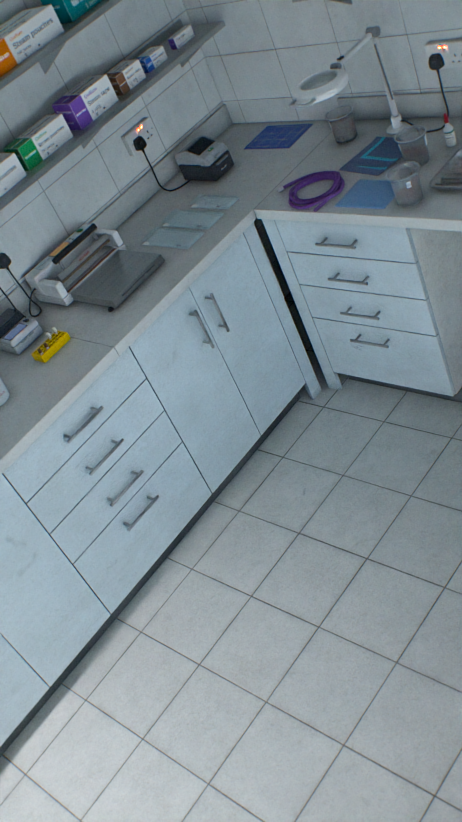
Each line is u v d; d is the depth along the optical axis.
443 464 3.166
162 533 3.212
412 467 3.213
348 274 3.129
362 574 2.948
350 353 3.456
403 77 3.138
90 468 2.872
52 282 3.133
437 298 3.020
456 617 2.694
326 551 3.080
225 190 3.376
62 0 2.939
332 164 3.191
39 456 2.744
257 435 3.485
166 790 2.644
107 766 2.784
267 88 3.580
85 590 2.998
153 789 2.663
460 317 3.160
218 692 2.827
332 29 3.183
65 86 3.228
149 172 3.567
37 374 2.905
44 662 2.933
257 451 3.605
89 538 2.963
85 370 2.807
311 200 3.028
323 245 3.034
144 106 3.504
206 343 3.148
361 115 3.353
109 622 3.209
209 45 3.611
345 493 3.246
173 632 3.079
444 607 2.735
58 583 2.906
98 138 3.378
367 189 2.954
